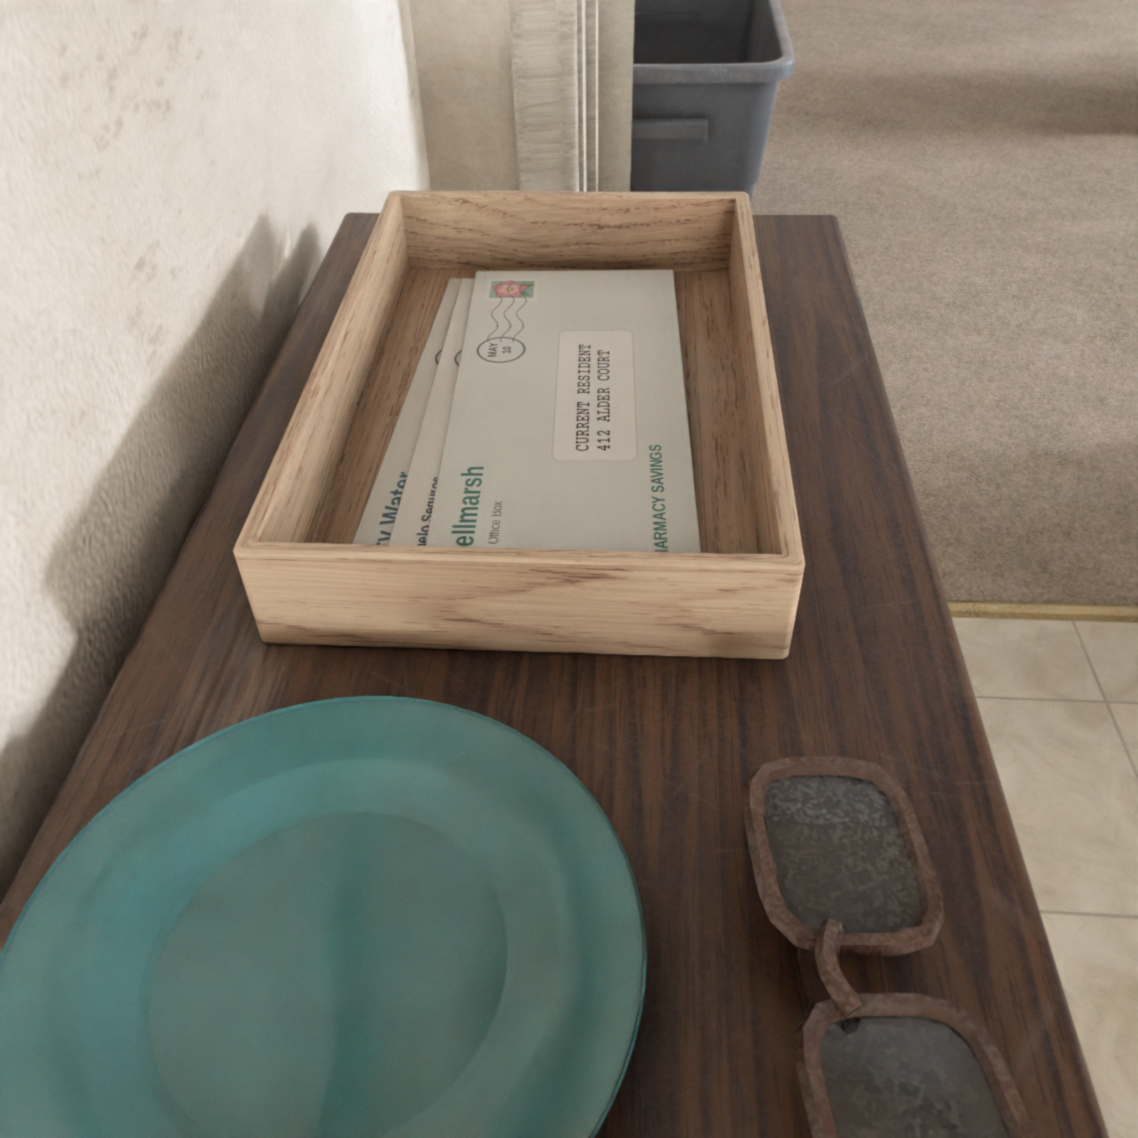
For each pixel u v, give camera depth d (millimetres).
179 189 469
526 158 989
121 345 419
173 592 403
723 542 411
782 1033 275
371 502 429
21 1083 258
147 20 437
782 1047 273
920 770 335
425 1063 267
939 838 317
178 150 467
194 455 490
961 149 2700
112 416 413
